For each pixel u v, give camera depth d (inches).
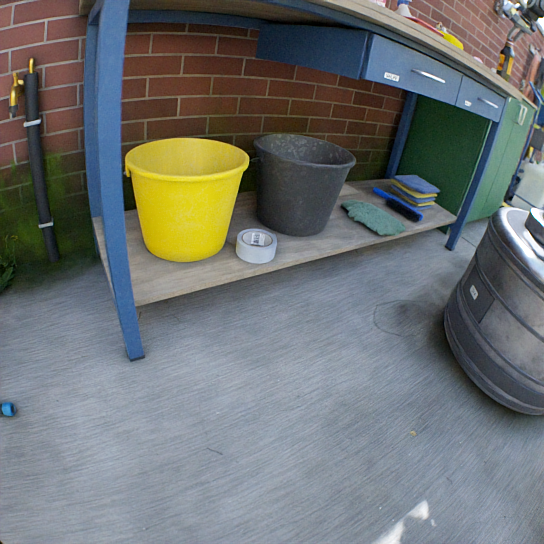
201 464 23.85
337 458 25.88
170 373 30.74
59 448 21.51
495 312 29.02
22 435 21.09
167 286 31.40
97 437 23.53
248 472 23.94
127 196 43.50
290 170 36.09
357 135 59.95
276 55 34.61
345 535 19.87
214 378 31.22
